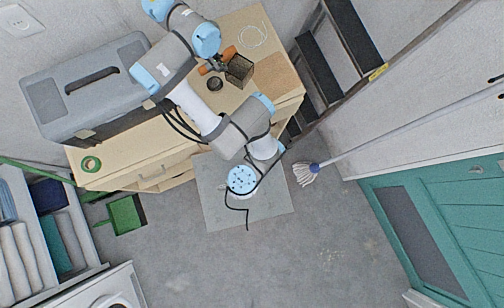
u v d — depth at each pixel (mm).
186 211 1695
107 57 717
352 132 1365
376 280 1643
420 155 972
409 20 788
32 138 1181
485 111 694
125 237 1665
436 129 856
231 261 1650
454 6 603
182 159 1004
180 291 1619
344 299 1623
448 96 770
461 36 673
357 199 1720
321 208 1708
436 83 788
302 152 1764
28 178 1570
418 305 1487
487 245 985
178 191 1714
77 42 791
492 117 684
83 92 700
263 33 931
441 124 831
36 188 1507
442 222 1131
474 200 949
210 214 923
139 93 704
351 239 1679
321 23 1063
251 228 1683
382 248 1673
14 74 813
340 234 1684
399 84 923
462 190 977
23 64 791
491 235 950
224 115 532
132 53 717
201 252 1656
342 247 1671
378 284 1639
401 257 1587
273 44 924
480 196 920
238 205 929
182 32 440
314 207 1708
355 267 1653
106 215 1685
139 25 825
